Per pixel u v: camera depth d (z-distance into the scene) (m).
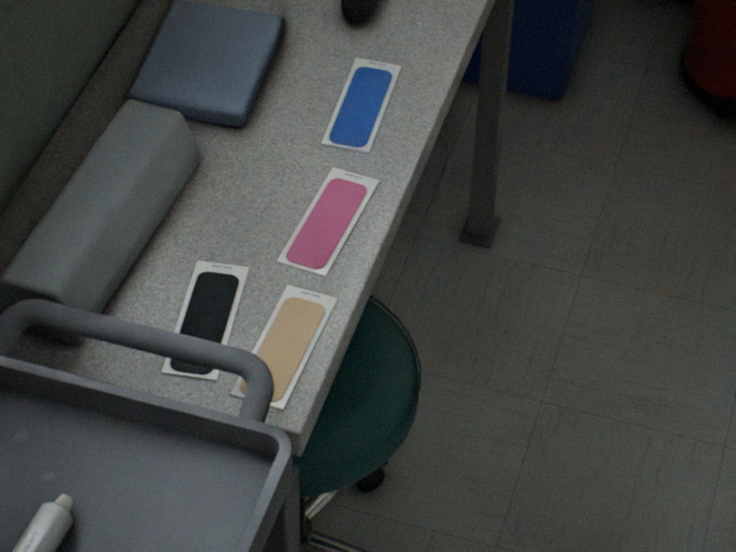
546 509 2.788
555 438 2.888
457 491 2.808
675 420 2.922
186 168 2.090
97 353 1.917
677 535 2.760
